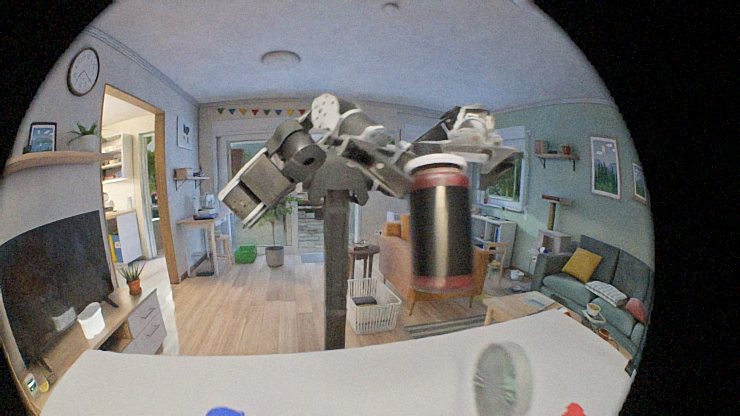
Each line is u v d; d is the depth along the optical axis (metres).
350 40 1.822
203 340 1.856
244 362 0.473
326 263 0.680
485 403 0.201
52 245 0.842
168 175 2.642
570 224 2.242
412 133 3.914
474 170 4.088
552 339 0.473
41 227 0.747
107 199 3.375
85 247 1.131
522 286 2.731
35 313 0.674
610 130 1.221
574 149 1.961
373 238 4.371
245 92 3.113
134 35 1.130
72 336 0.955
